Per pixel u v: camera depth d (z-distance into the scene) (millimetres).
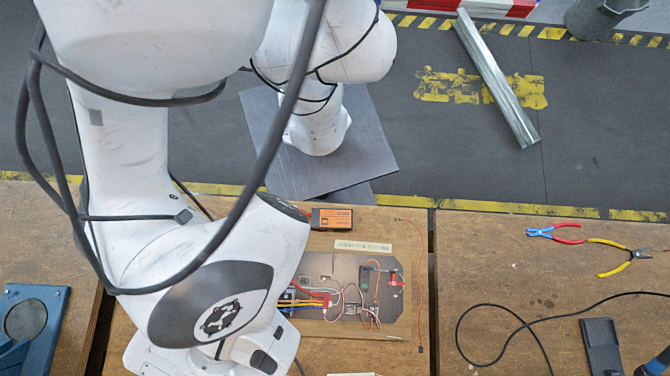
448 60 1708
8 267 608
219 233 108
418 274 682
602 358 651
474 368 643
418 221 712
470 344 654
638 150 1633
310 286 644
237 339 315
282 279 317
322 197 1423
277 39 413
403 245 682
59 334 585
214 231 259
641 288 700
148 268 224
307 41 75
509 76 1703
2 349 548
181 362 357
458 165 1561
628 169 1603
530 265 700
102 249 247
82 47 128
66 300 595
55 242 624
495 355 651
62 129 1504
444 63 1702
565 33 1791
